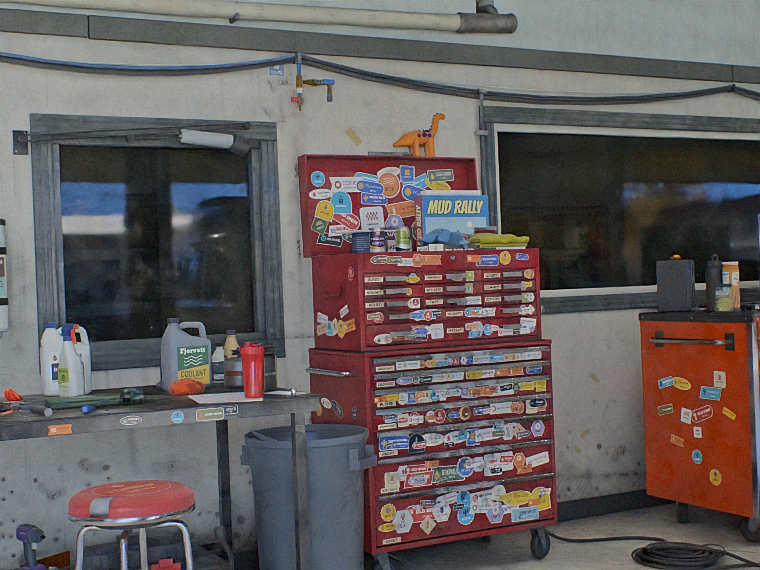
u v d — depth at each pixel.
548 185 10.268
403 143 5.348
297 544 4.082
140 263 8.482
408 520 4.677
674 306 5.588
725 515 5.825
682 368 5.453
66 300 7.823
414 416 4.698
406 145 5.366
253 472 4.392
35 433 3.571
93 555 4.362
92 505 3.115
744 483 5.125
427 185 5.451
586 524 5.740
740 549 5.107
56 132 4.587
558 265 9.911
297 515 4.073
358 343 4.663
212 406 3.836
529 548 5.278
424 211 5.145
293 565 4.268
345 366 4.751
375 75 5.317
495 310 4.957
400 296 4.734
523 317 5.027
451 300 4.820
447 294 4.843
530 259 5.050
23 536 4.117
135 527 3.173
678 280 5.579
